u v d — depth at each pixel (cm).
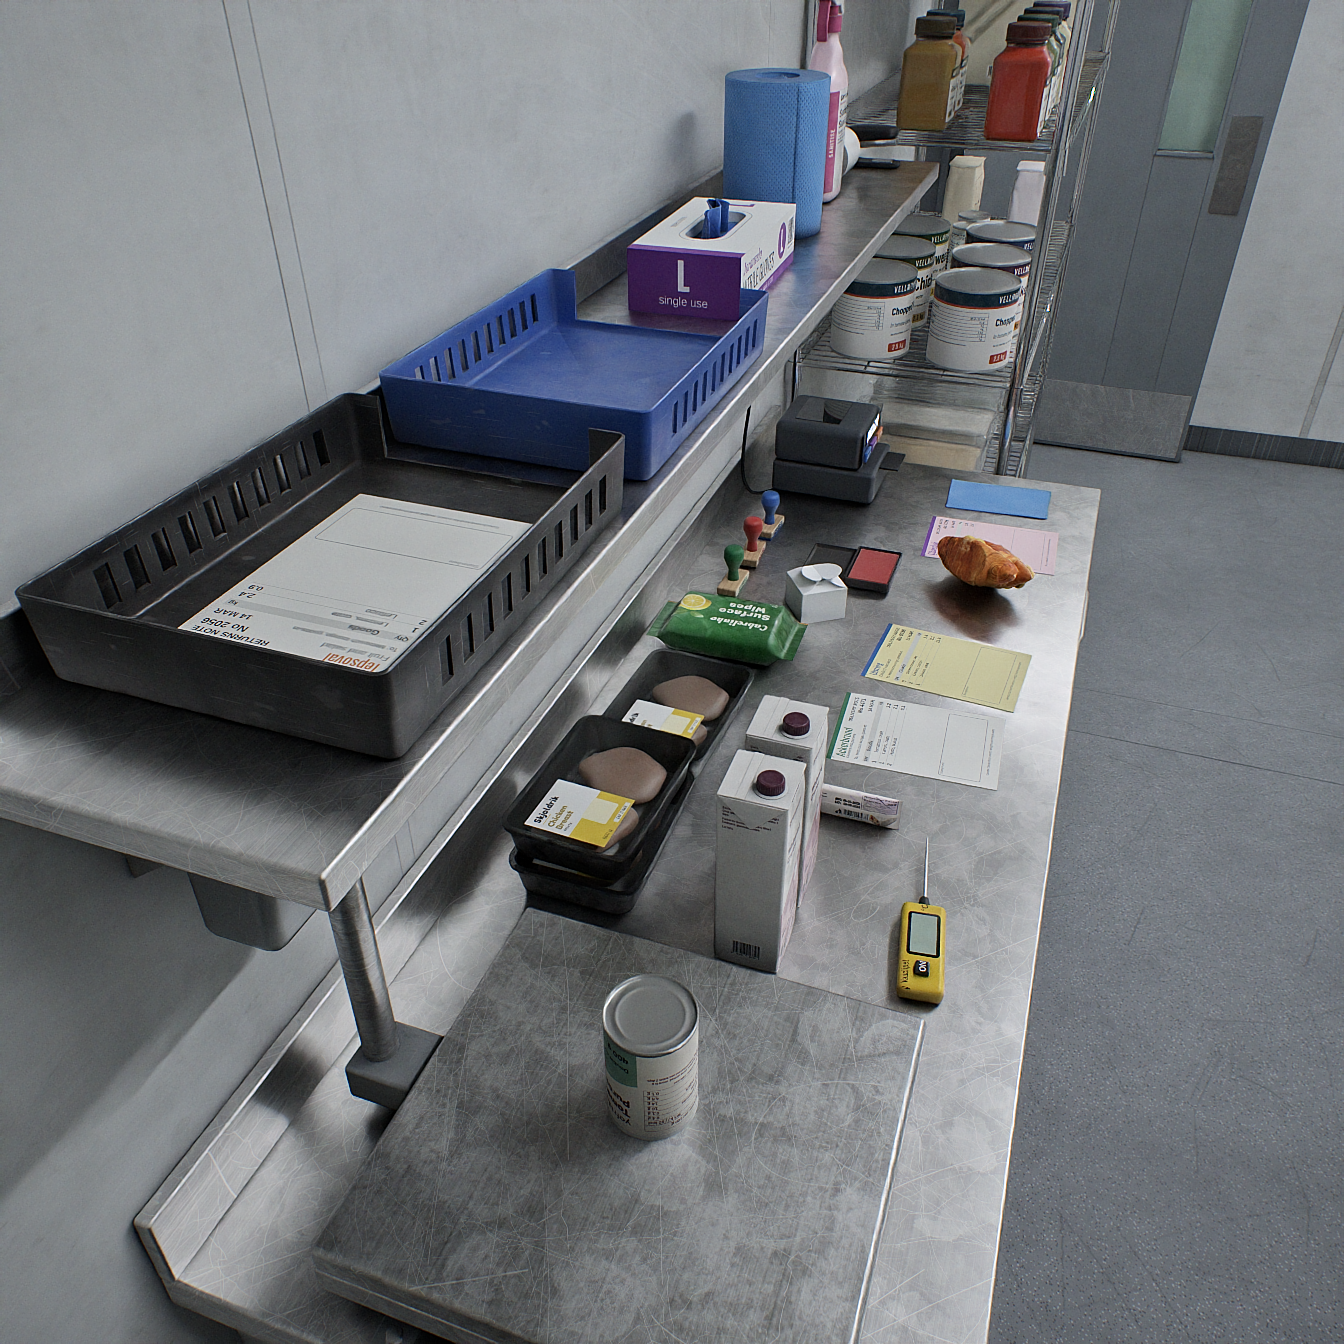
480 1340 81.4
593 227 127.3
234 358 77.8
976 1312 87.5
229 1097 94.2
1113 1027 217.0
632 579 162.1
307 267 83.1
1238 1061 211.0
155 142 68.3
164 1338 92.7
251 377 79.7
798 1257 82.8
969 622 168.2
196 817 56.1
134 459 71.2
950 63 193.2
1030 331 201.8
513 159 107.9
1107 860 253.8
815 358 245.0
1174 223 384.5
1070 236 295.1
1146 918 239.7
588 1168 88.4
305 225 82.0
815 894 123.0
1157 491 406.7
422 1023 109.3
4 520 63.4
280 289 80.8
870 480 196.2
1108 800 270.3
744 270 117.5
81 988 76.0
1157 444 424.7
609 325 115.1
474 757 124.8
